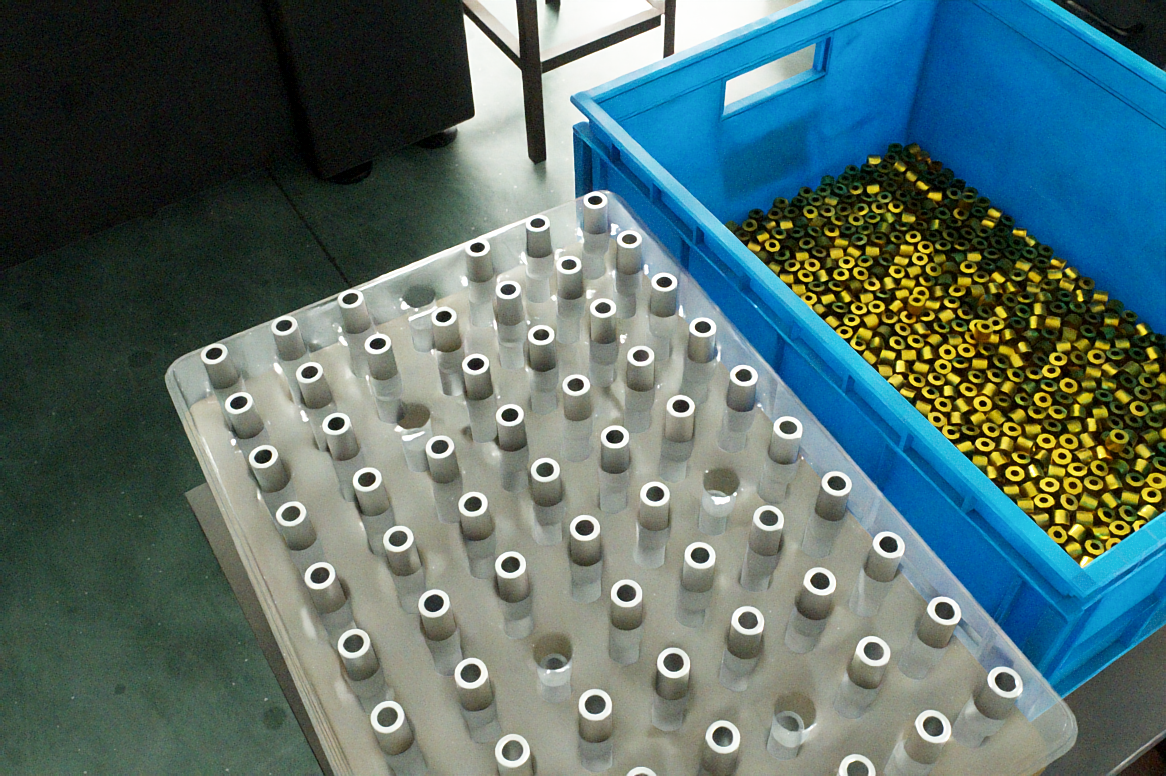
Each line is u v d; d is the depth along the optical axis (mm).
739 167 872
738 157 863
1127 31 1817
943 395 790
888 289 854
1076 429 769
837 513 556
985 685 489
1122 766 674
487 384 606
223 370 611
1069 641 585
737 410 603
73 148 1693
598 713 500
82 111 1663
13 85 1583
